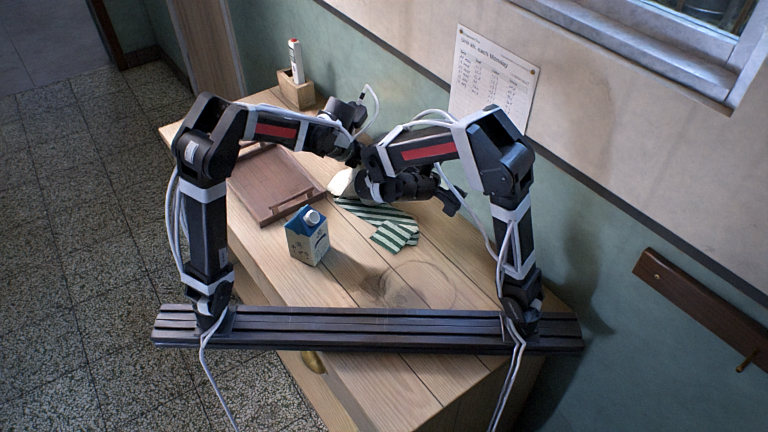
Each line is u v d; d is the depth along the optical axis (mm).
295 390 1852
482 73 1020
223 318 1003
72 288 2154
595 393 1175
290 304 1117
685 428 992
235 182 1370
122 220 2419
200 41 2574
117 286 2161
